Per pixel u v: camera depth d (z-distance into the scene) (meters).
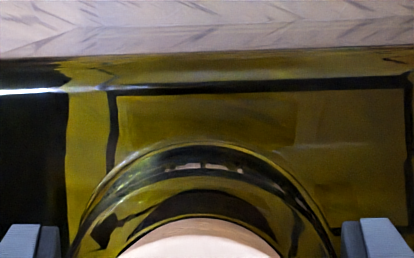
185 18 0.249
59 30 0.249
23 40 0.250
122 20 0.249
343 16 0.249
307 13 0.249
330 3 0.248
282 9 0.248
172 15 0.249
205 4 0.249
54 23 0.249
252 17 0.249
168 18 0.249
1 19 0.249
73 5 0.249
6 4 0.249
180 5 0.249
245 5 0.248
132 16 0.249
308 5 0.248
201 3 0.248
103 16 0.249
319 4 0.248
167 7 0.249
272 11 0.249
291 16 0.249
